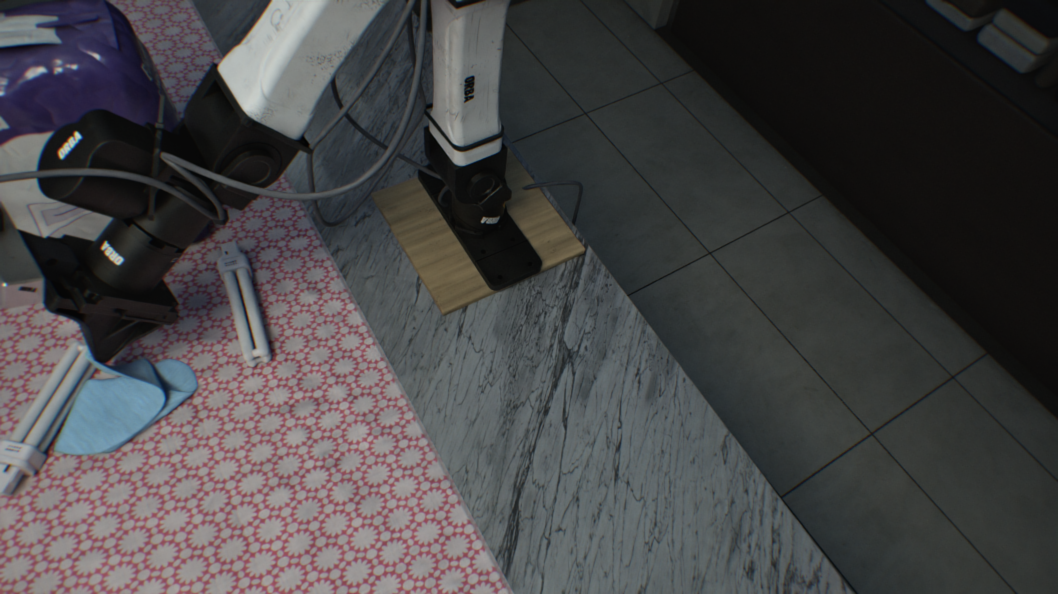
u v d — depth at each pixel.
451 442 0.723
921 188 1.862
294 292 0.797
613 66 2.303
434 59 0.646
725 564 0.684
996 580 1.535
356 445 0.711
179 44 0.989
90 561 0.634
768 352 1.783
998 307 1.820
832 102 1.985
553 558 0.672
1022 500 1.638
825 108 2.013
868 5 1.777
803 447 1.655
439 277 0.815
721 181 2.078
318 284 0.806
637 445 0.740
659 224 1.970
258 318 0.748
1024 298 1.752
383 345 0.774
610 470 0.723
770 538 0.702
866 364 1.791
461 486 0.700
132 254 0.571
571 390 0.766
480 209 0.797
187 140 0.578
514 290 0.827
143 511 0.660
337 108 0.955
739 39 2.177
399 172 0.906
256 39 0.523
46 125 0.615
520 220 0.870
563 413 0.751
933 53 1.689
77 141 0.503
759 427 1.671
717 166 2.109
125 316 0.593
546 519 0.691
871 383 1.763
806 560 0.694
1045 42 1.571
